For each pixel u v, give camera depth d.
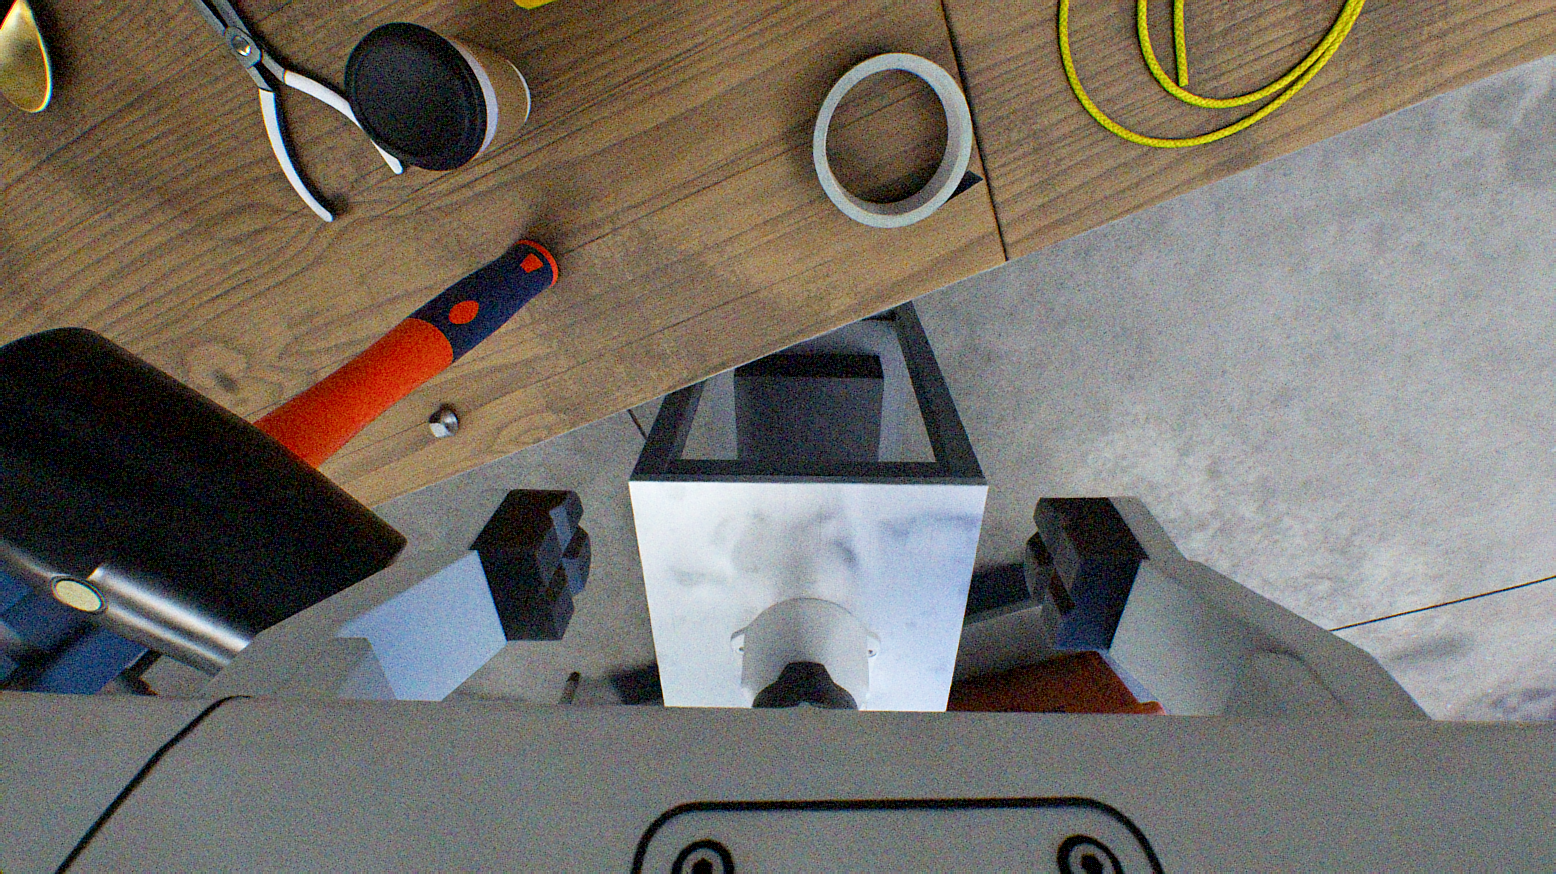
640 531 0.727
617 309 0.484
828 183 0.397
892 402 1.252
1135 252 1.308
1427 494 1.593
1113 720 0.055
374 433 0.545
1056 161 0.424
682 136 0.422
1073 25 0.385
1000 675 1.607
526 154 0.430
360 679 0.070
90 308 0.493
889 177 0.432
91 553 0.172
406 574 0.083
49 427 0.169
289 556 0.194
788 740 0.053
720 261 0.463
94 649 0.583
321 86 0.404
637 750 0.052
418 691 0.085
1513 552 1.679
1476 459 1.538
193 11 0.393
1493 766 0.051
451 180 0.439
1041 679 1.545
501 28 0.393
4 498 0.165
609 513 1.683
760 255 0.461
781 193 0.439
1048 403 1.489
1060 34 0.385
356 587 0.080
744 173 0.433
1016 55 0.394
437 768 0.051
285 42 0.400
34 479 0.167
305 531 0.200
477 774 0.050
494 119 0.349
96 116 0.424
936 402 0.850
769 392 1.135
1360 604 1.785
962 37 0.390
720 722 0.055
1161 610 0.085
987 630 1.548
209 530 0.184
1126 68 0.396
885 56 0.361
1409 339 1.389
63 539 0.170
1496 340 1.385
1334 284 1.332
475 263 0.468
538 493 0.099
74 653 0.570
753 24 0.389
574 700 2.077
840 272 0.465
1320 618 1.816
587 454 1.591
